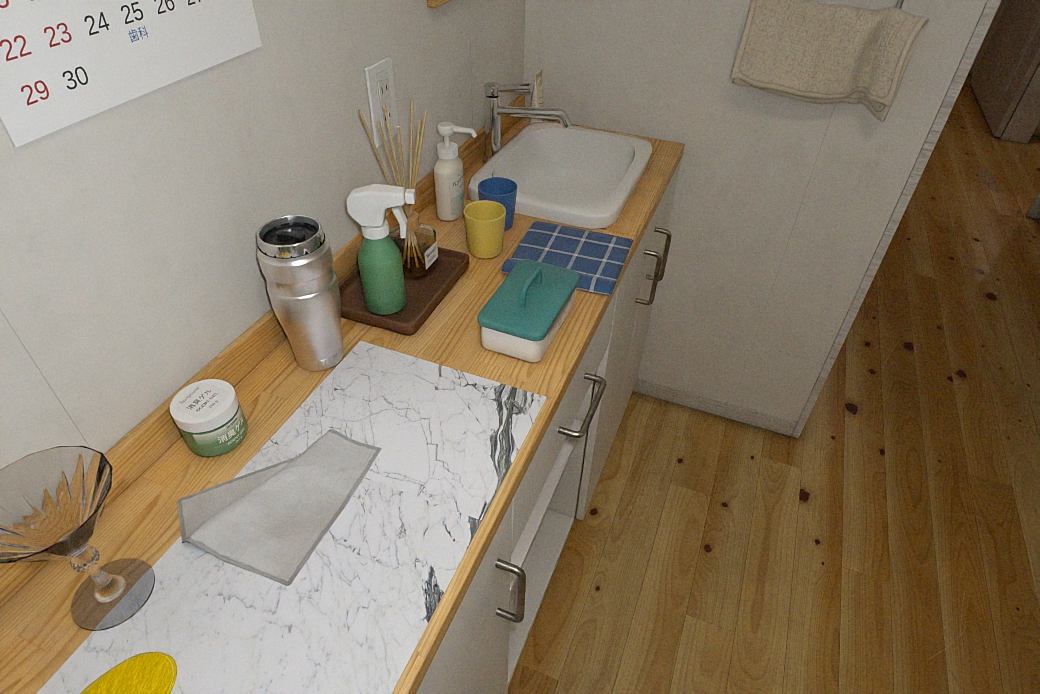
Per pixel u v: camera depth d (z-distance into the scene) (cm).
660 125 142.4
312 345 79.4
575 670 131.6
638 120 143.6
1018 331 220.4
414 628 57.4
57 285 56.6
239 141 72.2
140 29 57.0
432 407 78.3
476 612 70.6
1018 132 346.7
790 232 145.9
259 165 76.2
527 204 113.3
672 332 176.1
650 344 181.7
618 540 155.1
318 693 53.0
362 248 85.6
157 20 58.3
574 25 136.2
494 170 123.5
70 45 51.6
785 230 146.1
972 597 145.0
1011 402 193.6
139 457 68.8
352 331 89.2
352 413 77.2
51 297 56.3
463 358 85.4
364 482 69.5
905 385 198.6
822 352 161.8
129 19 55.8
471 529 65.3
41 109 50.9
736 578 147.9
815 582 147.5
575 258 103.7
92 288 59.9
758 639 137.1
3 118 48.4
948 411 190.3
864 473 171.9
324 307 76.2
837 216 139.6
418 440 74.2
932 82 117.7
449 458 72.3
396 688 53.6
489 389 80.8
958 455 177.3
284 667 54.5
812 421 186.3
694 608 142.2
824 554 153.0
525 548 105.1
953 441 181.2
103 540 63.5
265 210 79.2
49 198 53.8
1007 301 233.9
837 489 167.8
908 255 256.7
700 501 164.2
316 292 74.5
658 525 158.6
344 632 57.0
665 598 143.9
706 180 146.1
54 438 60.2
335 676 54.1
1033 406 192.5
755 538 156.1
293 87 78.0
